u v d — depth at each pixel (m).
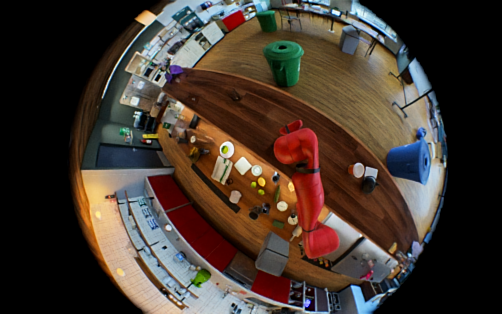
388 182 0.447
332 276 1.306
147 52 1.015
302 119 0.654
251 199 1.042
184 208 1.961
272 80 1.800
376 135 1.245
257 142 0.735
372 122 1.262
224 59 2.164
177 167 2.465
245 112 0.763
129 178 1.303
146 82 1.516
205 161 1.202
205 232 1.793
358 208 0.528
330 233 0.235
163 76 1.902
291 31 1.628
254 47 1.926
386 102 1.077
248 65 1.951
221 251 1.596
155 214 1.581
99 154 0.653
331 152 0.602
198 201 2.240
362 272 0.503
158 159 2.325
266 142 0.718
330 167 0.603
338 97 1.459
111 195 0.853
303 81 1.635
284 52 0.998
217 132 1.161
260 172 1.006
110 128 1.152
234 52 2.087
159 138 2.841
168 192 1.945
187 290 0.673
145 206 1.651
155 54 1.253
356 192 0.541
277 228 0.965
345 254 0.697
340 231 0.778
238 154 1.085
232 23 1.853
